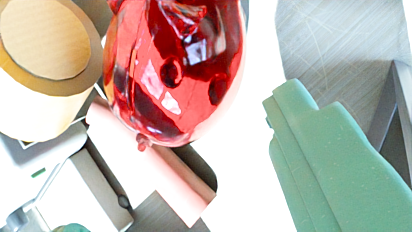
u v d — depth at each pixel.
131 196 0.390
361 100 0.260
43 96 0.260
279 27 0.275
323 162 0.068
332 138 0.071
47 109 0.271
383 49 0.244
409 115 0.164
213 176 0.335
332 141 0.071
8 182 0.319
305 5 0.262
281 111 0.092
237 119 0.310
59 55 0.283
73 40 0.300
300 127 0.080
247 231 0.333
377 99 0.254
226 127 0.317
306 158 0.071
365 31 0.247
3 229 0.565
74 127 0.374
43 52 0.274
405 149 0.172
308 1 0.260
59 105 0.274
